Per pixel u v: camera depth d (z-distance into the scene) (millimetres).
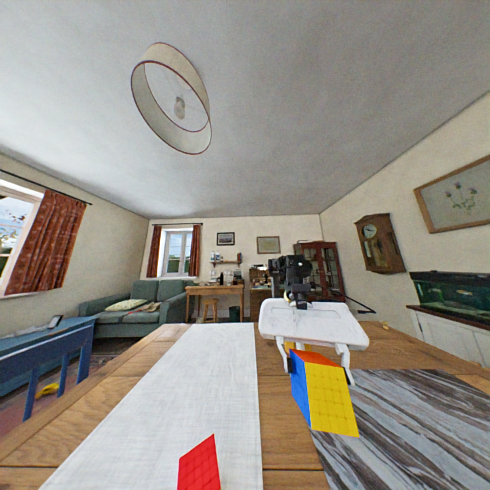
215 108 861
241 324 713
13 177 1208
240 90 775
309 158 1293
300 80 739
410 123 985
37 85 733
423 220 1127
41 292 1352
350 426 138
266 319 246
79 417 289
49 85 734
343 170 1474
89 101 809
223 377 381
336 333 199
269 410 294
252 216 2804
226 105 846
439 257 1038
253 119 932
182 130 808
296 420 274
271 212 2635
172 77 715
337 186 1784
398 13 545
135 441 246
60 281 1457
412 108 888
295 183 1694
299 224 2731
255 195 1967
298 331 215
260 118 927
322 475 202
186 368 417
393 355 455
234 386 352
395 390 330
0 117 883
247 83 746
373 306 1608
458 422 263
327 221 2494
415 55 658
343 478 198
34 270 1277
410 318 1238
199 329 669
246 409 295
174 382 368
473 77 743
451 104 871
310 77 728
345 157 1291
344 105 862
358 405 298
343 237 2084
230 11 532
